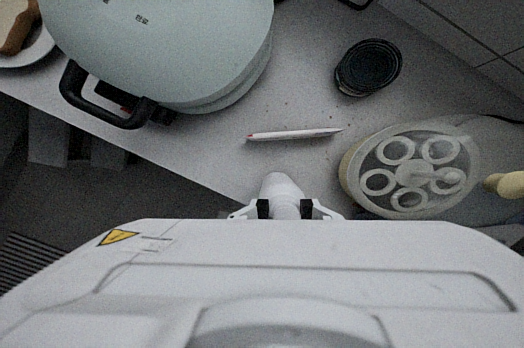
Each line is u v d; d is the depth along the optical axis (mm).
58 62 263
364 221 99
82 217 1245
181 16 163
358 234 87
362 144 231
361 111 282
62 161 858
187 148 294
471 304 55
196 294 61
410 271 67
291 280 65
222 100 234
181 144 292
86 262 72
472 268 65
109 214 1241
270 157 298
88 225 1260
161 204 1227
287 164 301
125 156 1010
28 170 1165
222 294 61
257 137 250
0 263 1317
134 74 182
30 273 1339
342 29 256
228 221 103
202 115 282
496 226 332
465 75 271
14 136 953
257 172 304
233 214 123
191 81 188
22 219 1245
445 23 234
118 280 68
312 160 300
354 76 244
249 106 279
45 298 55
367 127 288
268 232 91
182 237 89
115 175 1177
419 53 264
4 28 230
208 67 182
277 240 85
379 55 238
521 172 137
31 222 1251
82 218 1247
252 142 292
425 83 274
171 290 63
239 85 228
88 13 163
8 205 1220
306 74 270
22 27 235
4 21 229
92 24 165
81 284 63
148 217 1249
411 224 94
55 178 1179
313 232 90
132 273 71
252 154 297
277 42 259
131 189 1200
